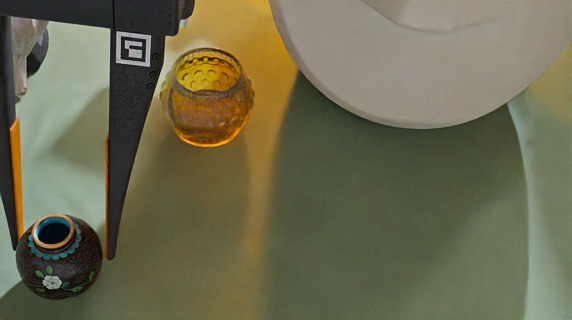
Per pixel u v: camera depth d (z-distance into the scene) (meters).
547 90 0.554
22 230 0.401
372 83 0.455
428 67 0.434
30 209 0.441
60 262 0.376
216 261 0.429
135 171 0.467
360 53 0.445
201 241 0.437
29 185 0.453
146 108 0.355
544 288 0.437
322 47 0.458
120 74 0.343
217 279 0.421
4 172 0.373
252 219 0.451
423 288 0.429
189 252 0.431
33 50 0.510
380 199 0.470
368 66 0.448
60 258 0.376
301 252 0.438
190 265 0.425
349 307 0.416
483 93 0.457
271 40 0.563
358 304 0.418
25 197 0.446
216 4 0.586
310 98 0.525
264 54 0.552
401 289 0.427
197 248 0.433
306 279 0.426
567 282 0.441
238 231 0.444
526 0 0.410
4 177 0.375
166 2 0.244
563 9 0.432
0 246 0.422
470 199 0.477
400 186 0.479
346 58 0.453
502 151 0.508
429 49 0.425
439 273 0.437
